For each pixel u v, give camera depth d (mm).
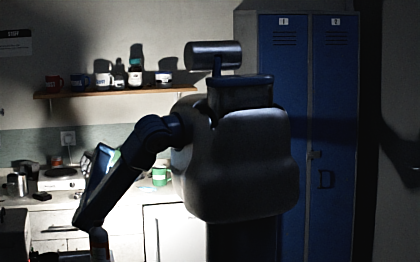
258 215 2122
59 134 3449
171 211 3072
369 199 3656
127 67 3472
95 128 3492
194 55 2231
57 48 3360
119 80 3318
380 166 3492
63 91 3328
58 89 3279
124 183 2268
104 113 3489
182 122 2218
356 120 3363
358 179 3810
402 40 3141
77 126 3465
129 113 3522
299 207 3377
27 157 3428
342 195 3427
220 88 2066
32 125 3404
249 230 2182
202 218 2076
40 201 2940
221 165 2042
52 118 3424
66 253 2297
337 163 3383
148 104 3539
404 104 3169
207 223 2171
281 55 3195
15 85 3341
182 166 2261
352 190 3437
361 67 3683
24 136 3403
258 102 2134
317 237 3439
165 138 2186
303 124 3293
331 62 3266
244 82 2089
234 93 2083
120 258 3055
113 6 3390
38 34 3320
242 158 2059
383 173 3456
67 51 3376
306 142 3316
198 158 2101
